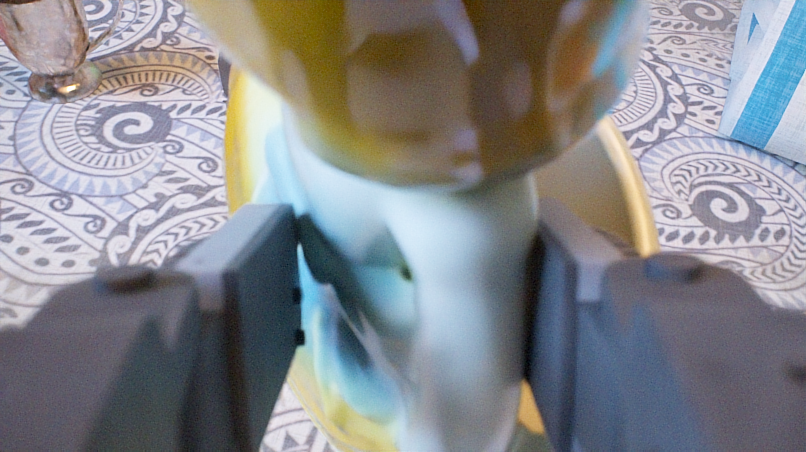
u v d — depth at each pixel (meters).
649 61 0.630
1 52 0.569
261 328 0.077
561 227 0.080
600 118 0.062
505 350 0.081
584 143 0.129
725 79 0.613
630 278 0.058
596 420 0.062
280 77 0.050
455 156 0.058
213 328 0.063
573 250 0.071
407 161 0.058
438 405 0.086
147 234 0.454
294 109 0.057
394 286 0.092
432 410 0.087
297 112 0.057
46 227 0.452
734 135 0.543
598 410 0.061
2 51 0.570
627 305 0.052
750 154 0.548
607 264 0.062
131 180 0.484
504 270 0.074
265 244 0.080
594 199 0.133
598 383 0.061
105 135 0.512
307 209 0.098
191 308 0.055
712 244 0.480
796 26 0.515
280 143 0.106
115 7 0.621
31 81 0.531
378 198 0.075
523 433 0.100
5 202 0.462
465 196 0.070
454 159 0.058
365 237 0.085
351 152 0.059
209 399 0.061
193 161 0.504
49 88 0.525
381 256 0.090
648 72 0.619
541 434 0.101
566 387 0.069
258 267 0.076
